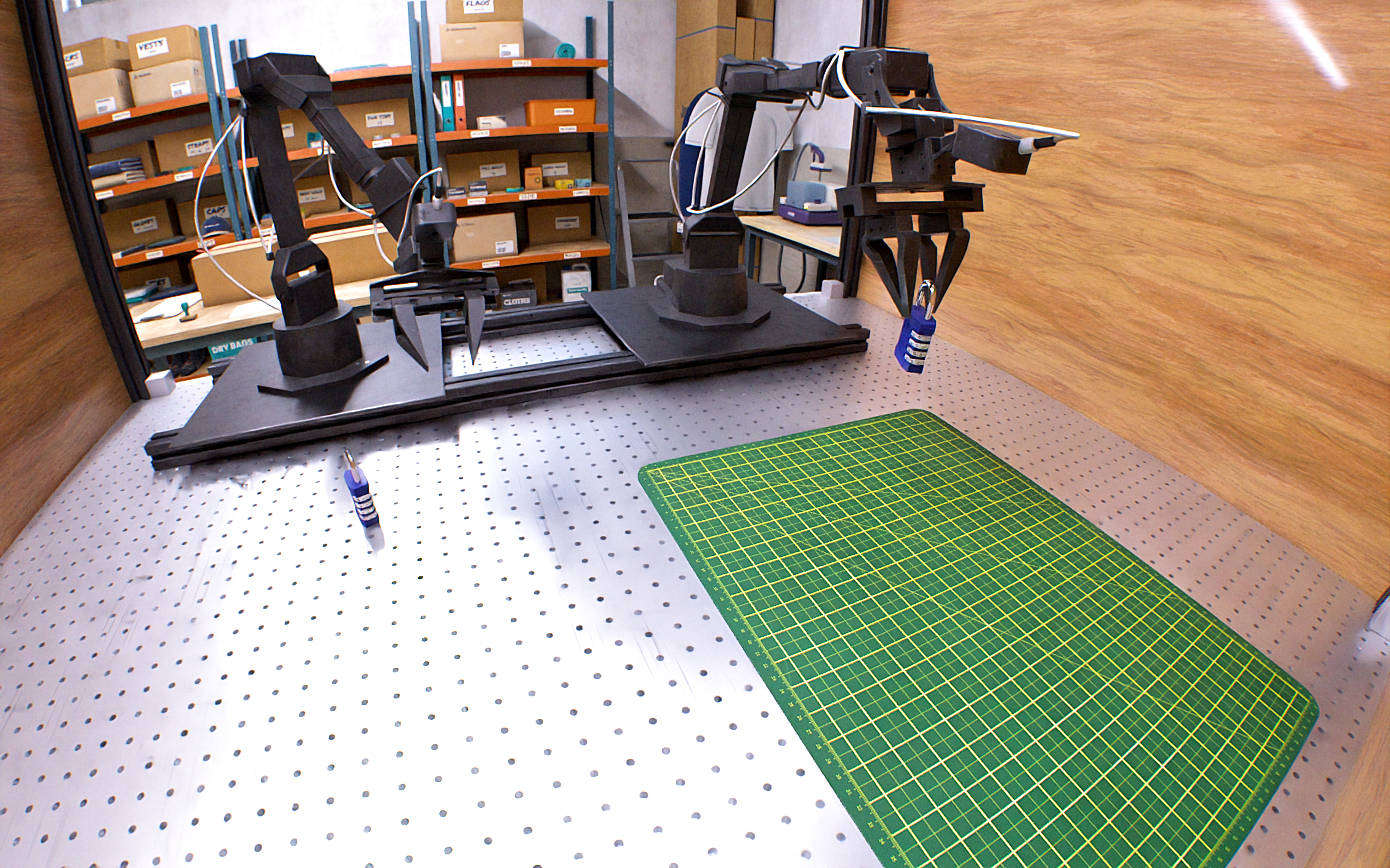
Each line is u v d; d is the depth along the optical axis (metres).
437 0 2.669
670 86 3.448
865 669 0.395
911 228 0.416
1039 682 0.370
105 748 0.284
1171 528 0.526
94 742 0.285
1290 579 0.434
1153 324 0.636
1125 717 0.331
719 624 0.441
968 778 0.310
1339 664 0.331
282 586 0.450
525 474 0.621
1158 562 0.479
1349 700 0.298
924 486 0.604
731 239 0.915
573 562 0.502
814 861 0.275
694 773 0.328
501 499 0.580
